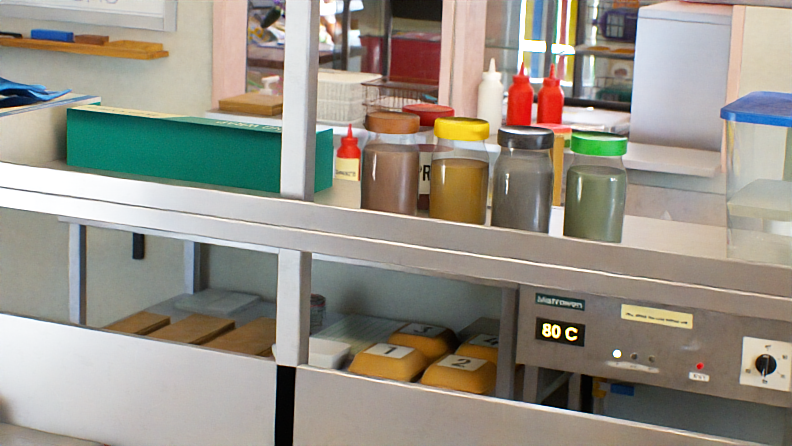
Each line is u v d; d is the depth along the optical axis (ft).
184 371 6.307
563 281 5.566
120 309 15.639
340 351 13.077
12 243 16.003
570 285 5.558
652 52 14.101
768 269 5.280
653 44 14.085
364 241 5.835
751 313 5.329
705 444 5.533
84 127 6.838
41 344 6.553
